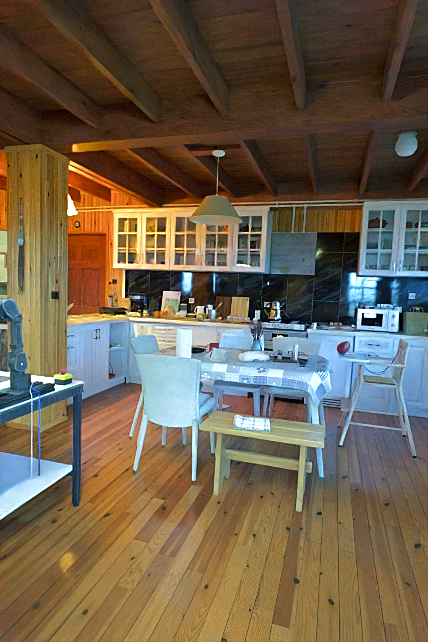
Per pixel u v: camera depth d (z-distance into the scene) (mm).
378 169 4407
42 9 1792
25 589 1681
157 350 3680
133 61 2496
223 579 1787
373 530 2209
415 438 3687
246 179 5018
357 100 2569
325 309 5064
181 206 5533
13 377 1848
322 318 5083
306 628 1544
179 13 1904
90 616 1558
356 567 1902
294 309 5179
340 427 3878
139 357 2648
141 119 3020
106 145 3216
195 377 2608
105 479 2663
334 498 2539
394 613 1635
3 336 3714
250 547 2018
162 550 1967
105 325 4717
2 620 1523
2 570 1786
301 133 2812
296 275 5139
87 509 2299
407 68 2445
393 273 4503
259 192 5201
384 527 2243
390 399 4380
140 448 2764
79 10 2006
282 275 5192
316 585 1774
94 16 2090
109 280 5966
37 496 2416
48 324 3477
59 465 2339
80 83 2793
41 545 1967
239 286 5373
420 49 2253
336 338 4485
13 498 1962
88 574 1783
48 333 3485
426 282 4700
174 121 2944
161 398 2709
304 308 5141
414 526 2264
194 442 2665
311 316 5122
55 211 3467
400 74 2486
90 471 2768
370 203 4512
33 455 2986
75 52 2422
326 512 2372
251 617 1585
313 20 2051
